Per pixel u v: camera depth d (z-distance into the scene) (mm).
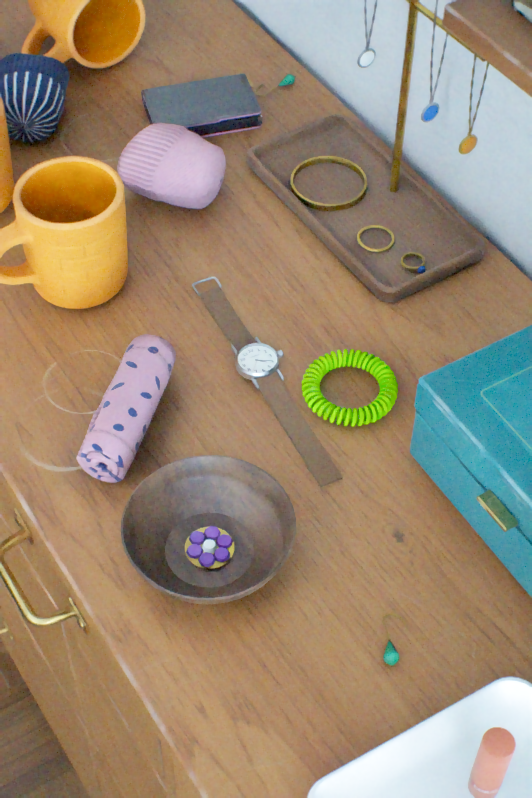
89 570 885
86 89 1235
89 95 1229
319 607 869
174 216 1119
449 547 902
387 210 1116
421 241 1092
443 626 861
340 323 1039
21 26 1302
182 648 847
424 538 906
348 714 818
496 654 848
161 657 843
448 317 1046
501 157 1068
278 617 863
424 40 1094
